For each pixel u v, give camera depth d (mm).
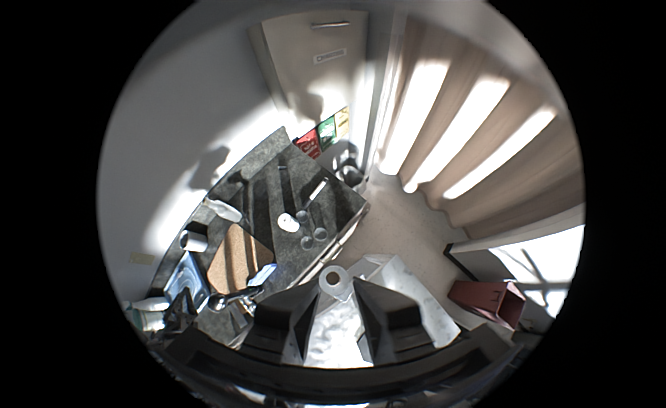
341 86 474
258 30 163
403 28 303
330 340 354
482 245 738
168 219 298
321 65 343
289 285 386
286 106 381
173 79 128
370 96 614
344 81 464
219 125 320
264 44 198
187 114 216
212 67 190
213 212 463
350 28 281
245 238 442
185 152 269
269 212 481
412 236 1286
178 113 192
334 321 383
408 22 1912
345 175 1206
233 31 154
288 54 250
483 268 810
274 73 278
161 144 190
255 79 310
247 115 377
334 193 501
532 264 360
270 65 256
